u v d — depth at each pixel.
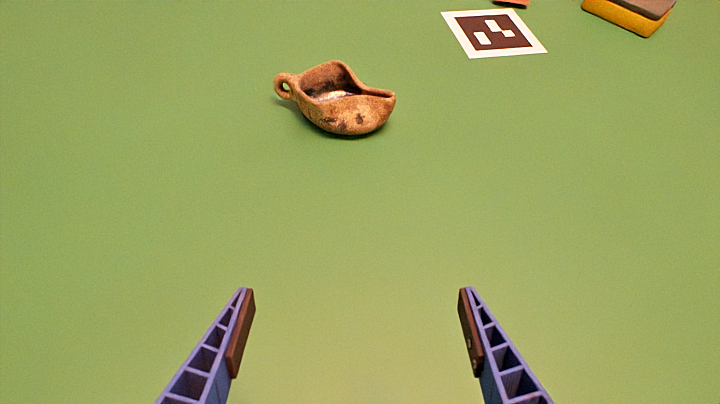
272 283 0.331
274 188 0.386
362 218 0.373
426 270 0.347
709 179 0.431
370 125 0.418
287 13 0.555
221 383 0.138
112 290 0.319
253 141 0.418
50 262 0.328
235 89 0.461
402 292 0.334
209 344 0.147
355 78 0.426
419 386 0.294
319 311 0.321
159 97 0.446
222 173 0.392
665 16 0.584
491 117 0.462
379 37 0.537
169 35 0.510
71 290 0.316
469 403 0.289
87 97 0.439
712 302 0.347
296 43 0.517
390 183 0.398
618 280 0.354
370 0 0.588
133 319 0.307
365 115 0.414
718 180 0.431
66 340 0.295
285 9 0.560
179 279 0.328
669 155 0.447
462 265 0.352
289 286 0.331
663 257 0.370
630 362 0.313
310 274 0.338
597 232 0.381
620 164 0.434
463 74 0.504
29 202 0.359
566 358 0.312
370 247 0.356
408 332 0.316
